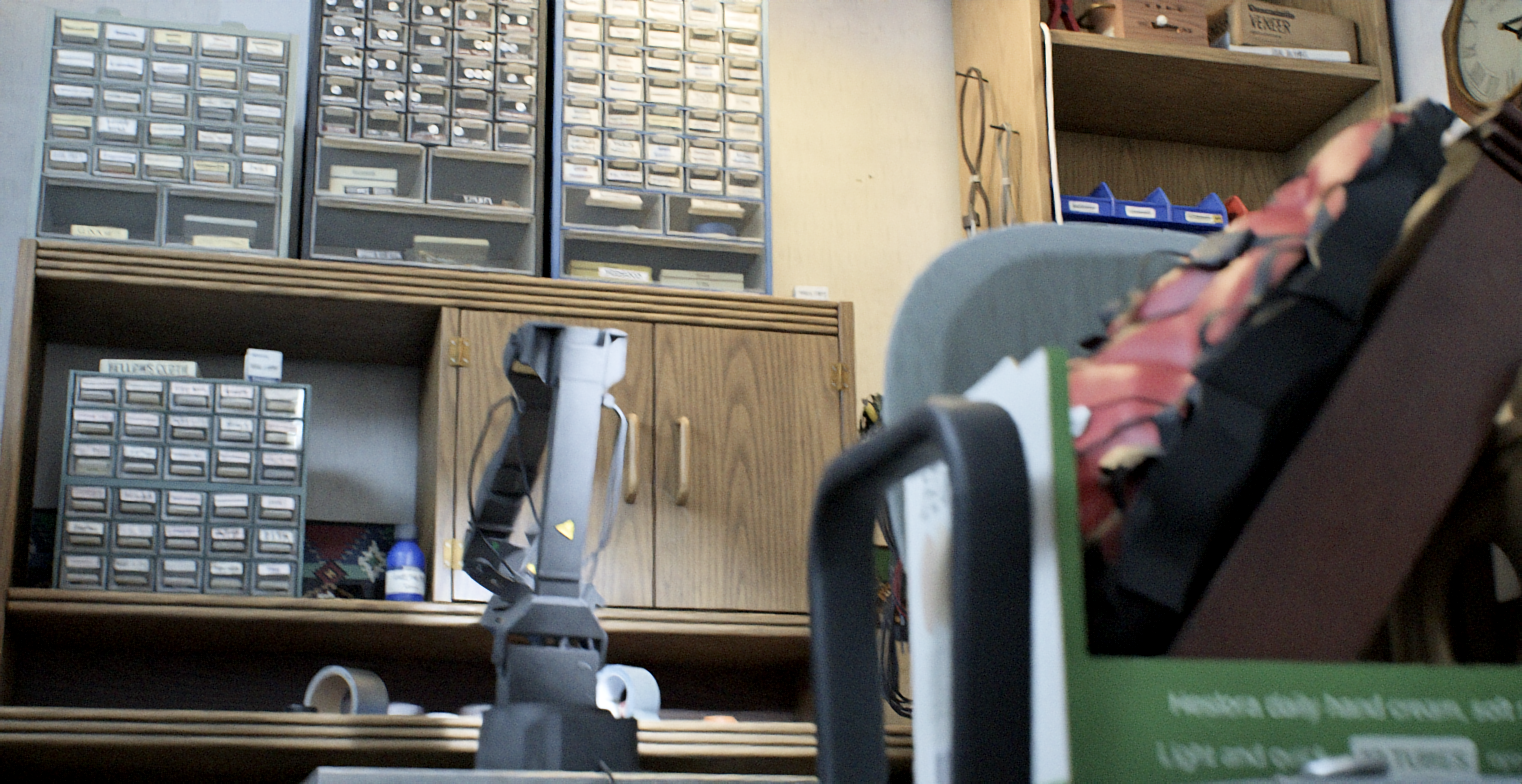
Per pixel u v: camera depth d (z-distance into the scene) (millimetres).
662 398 2681
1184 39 3044
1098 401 1309
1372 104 3117
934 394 1491
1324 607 1230
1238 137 3296
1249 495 1288
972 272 1543
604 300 2701
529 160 2767
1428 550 1400
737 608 2630
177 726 2086
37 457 2740
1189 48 3018
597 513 2615
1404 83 3104
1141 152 3291
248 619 2465
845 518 1331
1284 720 1149
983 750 1045
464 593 2541
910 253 3175
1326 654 1222
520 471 2083
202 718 2094
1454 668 1182
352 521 2829
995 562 1060
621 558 2607
